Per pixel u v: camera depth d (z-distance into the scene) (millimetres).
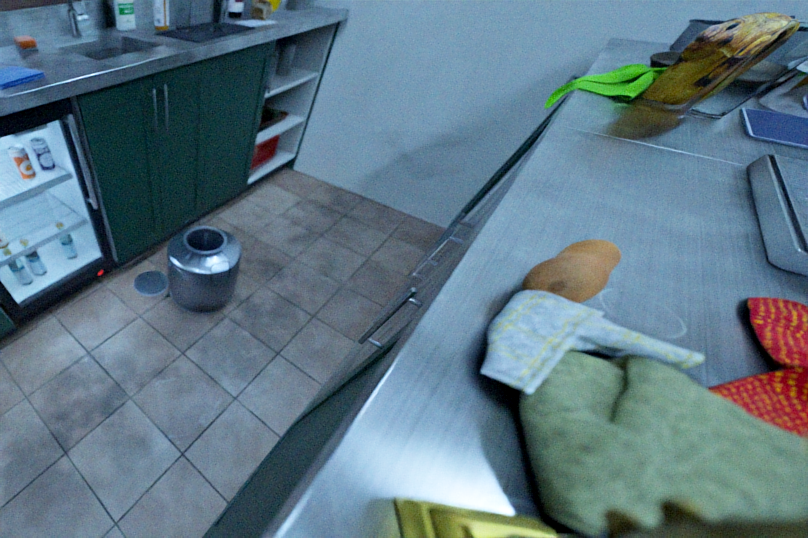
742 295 340
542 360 259
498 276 363
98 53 1244
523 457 239
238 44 1221
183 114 1281
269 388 1235
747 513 189
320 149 2139
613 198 464
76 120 1025
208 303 1398
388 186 1974
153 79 1082
